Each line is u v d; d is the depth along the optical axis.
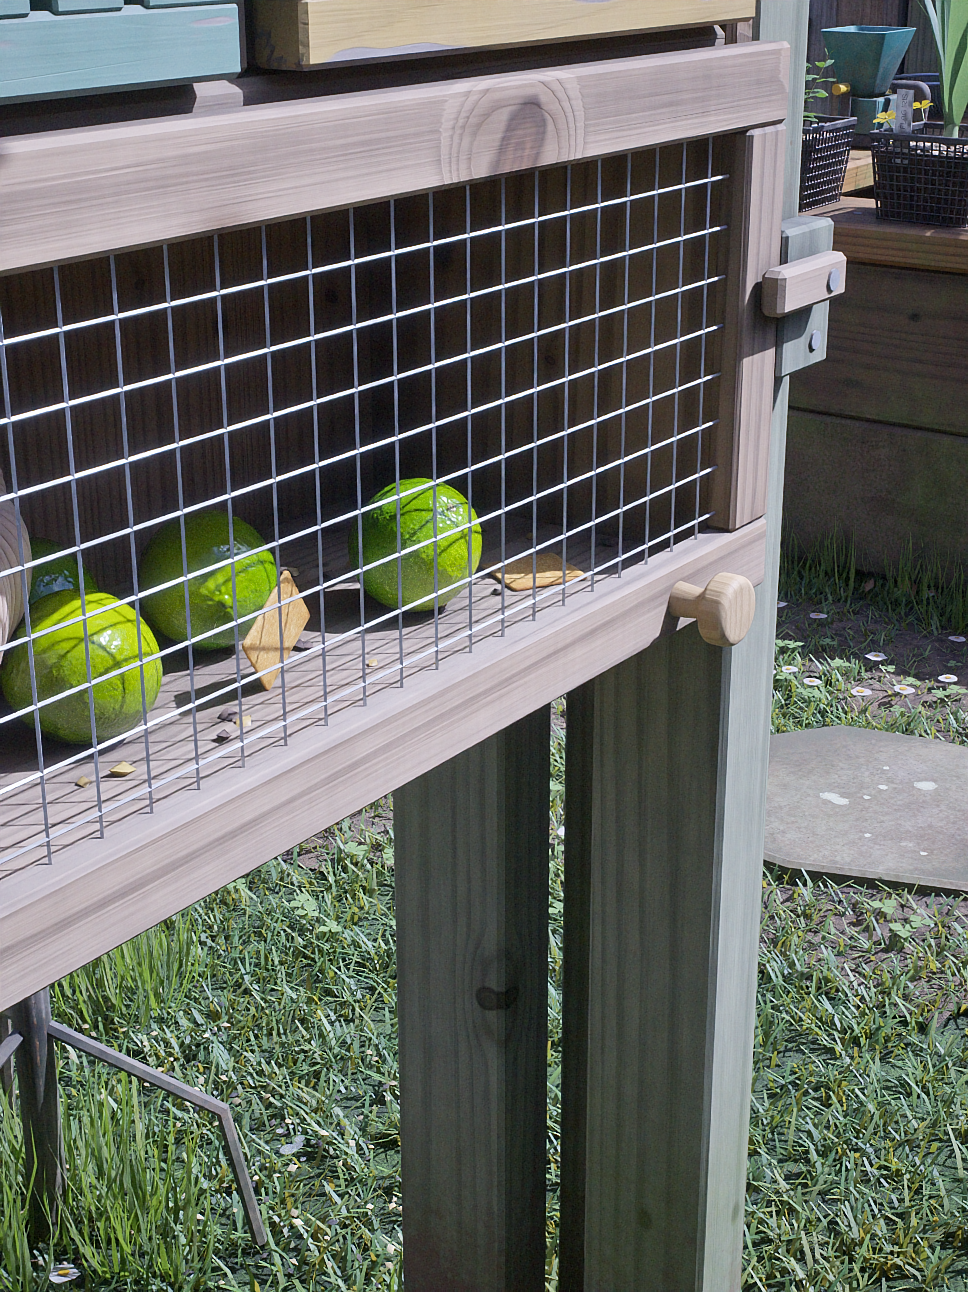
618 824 0.907
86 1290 1.257
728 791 0.871
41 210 0.461
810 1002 1.558
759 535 0.805
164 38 0.488
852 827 1.830
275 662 0.673
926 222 2.356
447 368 0.864
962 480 2.402
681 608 0.751
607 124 0.649
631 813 0.900
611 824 0.909
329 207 0.545
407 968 1.020
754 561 0.806
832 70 3.978
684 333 0.788
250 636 0.650
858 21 3.907
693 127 0.694
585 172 0.793
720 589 0.735
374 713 0.616
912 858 1.771
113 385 0.760
